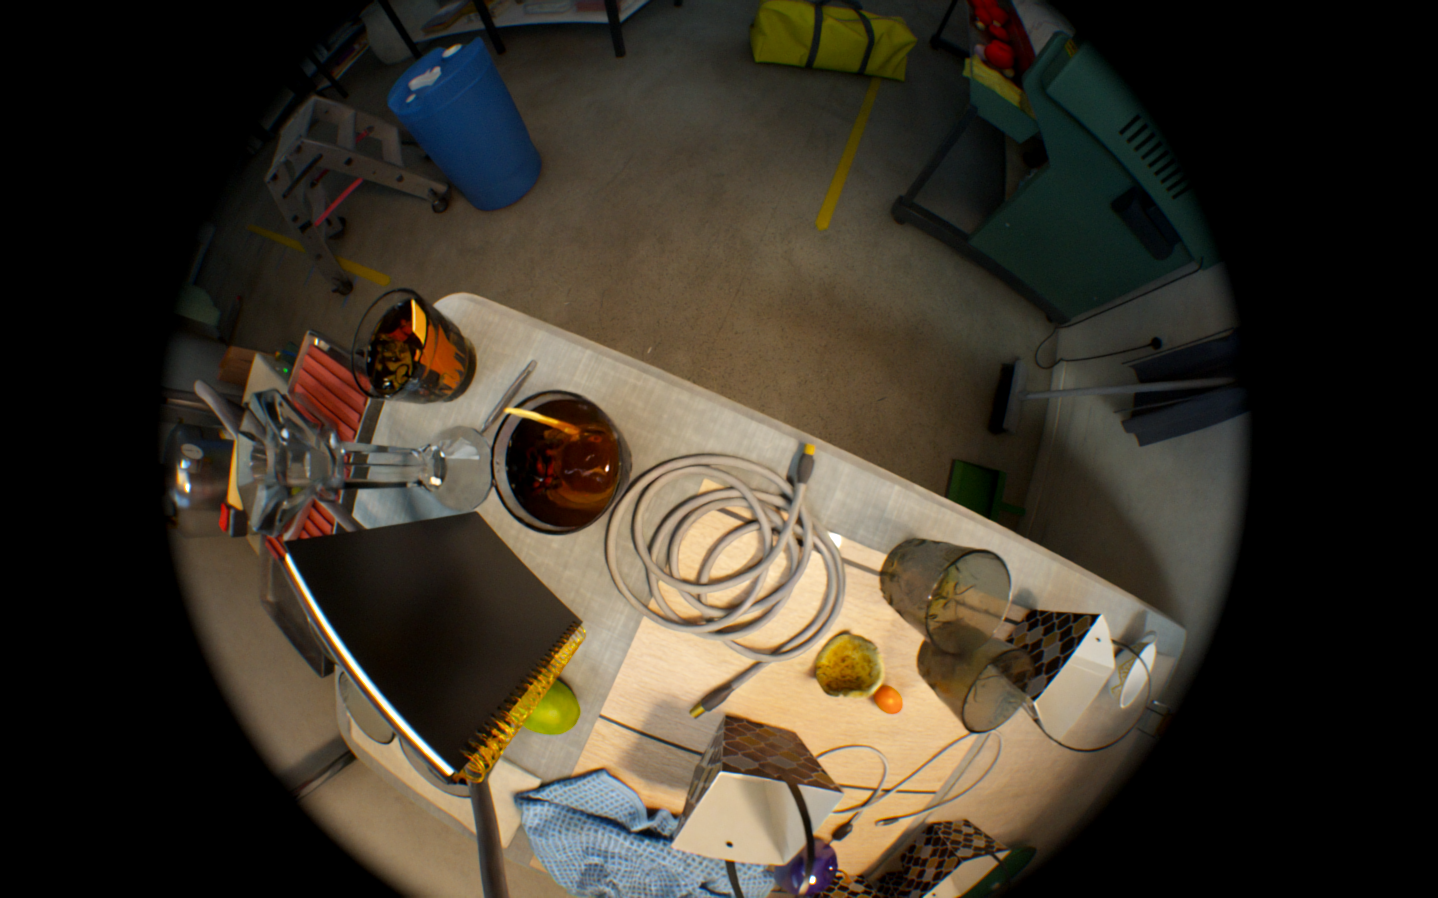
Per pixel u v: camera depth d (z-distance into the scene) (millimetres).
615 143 1338
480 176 1088
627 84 1373
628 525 332
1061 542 957
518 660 217
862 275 1284
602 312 1276
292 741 242
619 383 342
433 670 154
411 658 148
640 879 265
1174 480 548
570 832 264
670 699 317
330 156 725
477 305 350
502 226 1310
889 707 292
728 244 1294
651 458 337
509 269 1294
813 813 223
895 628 321
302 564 124
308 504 351
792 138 1337
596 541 331
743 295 1278
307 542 136
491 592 255
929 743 308
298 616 366
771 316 1271
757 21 1168
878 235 1298
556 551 330
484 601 240
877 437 1238
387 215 1333
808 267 1286
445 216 1322
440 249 1308
